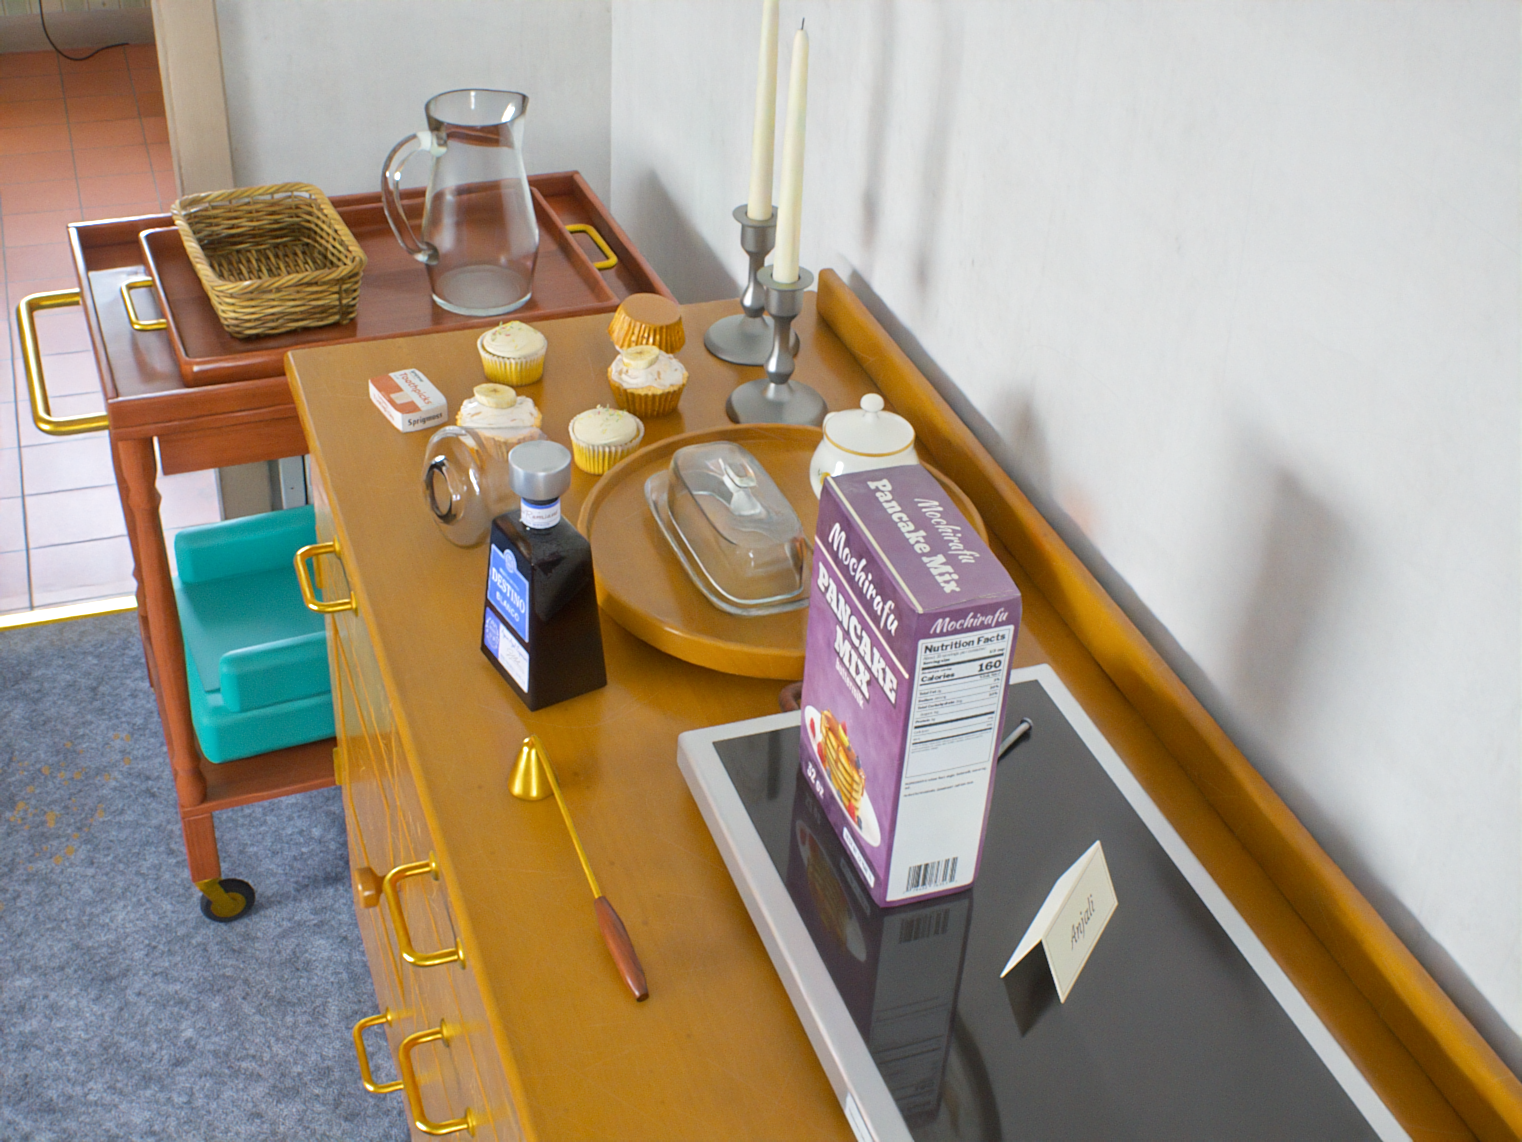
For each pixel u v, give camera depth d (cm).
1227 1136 97.2
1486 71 94.7
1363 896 115.7
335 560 163.7
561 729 127.1
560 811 120.5
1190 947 108.0
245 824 237.7
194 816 211.7
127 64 445.6
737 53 199.7
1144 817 117.1
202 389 182.9
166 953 219.4
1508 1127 100.1
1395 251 103.5
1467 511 101.2
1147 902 110.8
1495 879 103.7
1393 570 108.0
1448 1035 103.8
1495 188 95.4
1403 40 100.2
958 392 160.3
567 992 108.1
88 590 275.9
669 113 225.8
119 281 206.3
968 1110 97.6
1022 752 121.4
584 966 109.8
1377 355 106.4
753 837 113.7
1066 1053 101.1
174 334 190.1
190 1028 210.5
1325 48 106.5
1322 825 118.7
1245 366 119.0
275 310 193.6
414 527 145.8
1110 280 133.2
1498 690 101.1
